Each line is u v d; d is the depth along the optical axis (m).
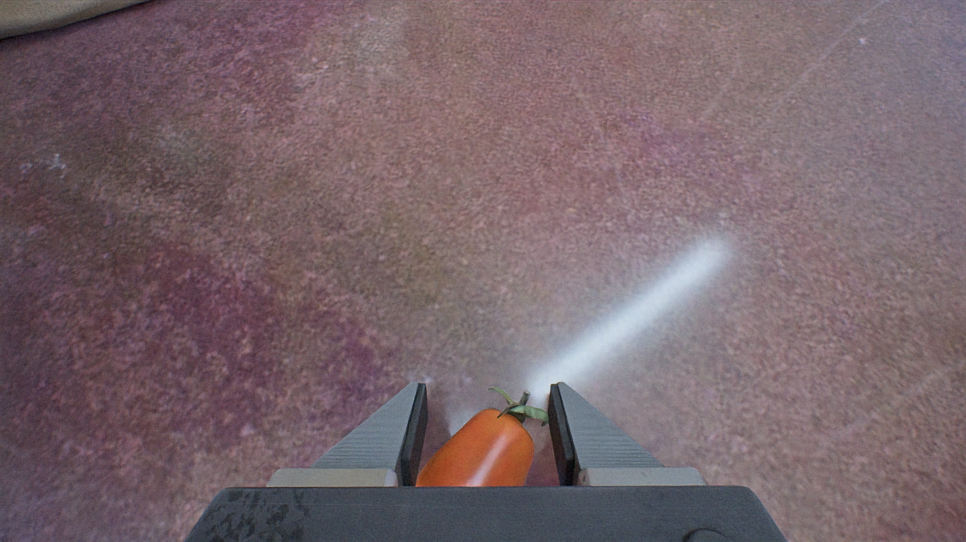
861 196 0.145
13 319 0.144
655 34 0.179
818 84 0.164
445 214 0.151
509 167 0.157
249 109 0.175
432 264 0.144
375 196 0.155
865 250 0.137
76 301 0.146
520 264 0.142
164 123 0.175
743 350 0.127
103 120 0.177
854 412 0.119
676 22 0.181
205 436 0.126
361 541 0.053
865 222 0.141
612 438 0.094
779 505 0.111
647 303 0.134
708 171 0.152
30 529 0.119
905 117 0.156
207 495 0.120
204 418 0.128
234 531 0.054
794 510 0.111
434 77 0.177
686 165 0.153
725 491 0.060
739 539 0.053
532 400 0.125
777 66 0.169
